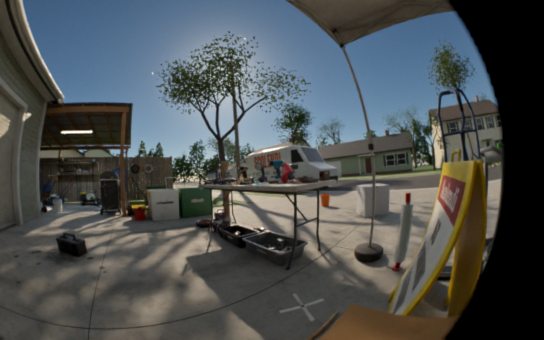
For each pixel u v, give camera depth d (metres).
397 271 0.680
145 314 0.719
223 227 2.239
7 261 0.533
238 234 2.148
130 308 0.745
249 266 1.400
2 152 1.249
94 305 0.663
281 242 1.676
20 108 1.649
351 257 1.174
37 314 0.298
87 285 0.856
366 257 1.005
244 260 1.533
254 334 0.589
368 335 0.129
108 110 3.576
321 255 1.388
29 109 1.918
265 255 1.500
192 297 0.957
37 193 2.451
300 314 0.681
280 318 0.686
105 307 0.683
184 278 1.215
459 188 0.145
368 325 0.156
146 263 1.436
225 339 0.568
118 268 1.248
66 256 1.200
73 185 5.261
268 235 1.935
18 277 0.473
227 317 0.749
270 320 0.684
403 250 0.686
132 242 1.981
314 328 0.536
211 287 1.089
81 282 0.865
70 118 3.608
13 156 1.600
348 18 1.011
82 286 0.819
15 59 0.923
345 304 0.635
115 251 1.620
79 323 0.447
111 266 1.258
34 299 0.399
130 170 6.526
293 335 0.529
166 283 1.118
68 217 2.877
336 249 1.422
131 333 0.528
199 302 0.902
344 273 0.970
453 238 0.111
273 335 0.560
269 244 1.877
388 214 1.996
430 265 0.191
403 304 0.225
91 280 0.941
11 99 1.250
